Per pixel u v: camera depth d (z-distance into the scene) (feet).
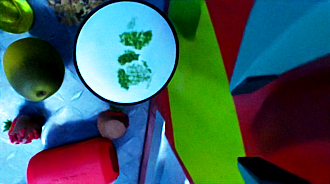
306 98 0.236
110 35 0.377
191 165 0.530
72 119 0.962
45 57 0.609
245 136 0.329
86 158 0.831
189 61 0.561
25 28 0.714
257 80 0.203
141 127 1.065
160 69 0.432
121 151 1.115
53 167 0.813
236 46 0.357
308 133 0.235
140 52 0.403
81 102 0.930
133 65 0.413
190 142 0.541
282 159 0.260
